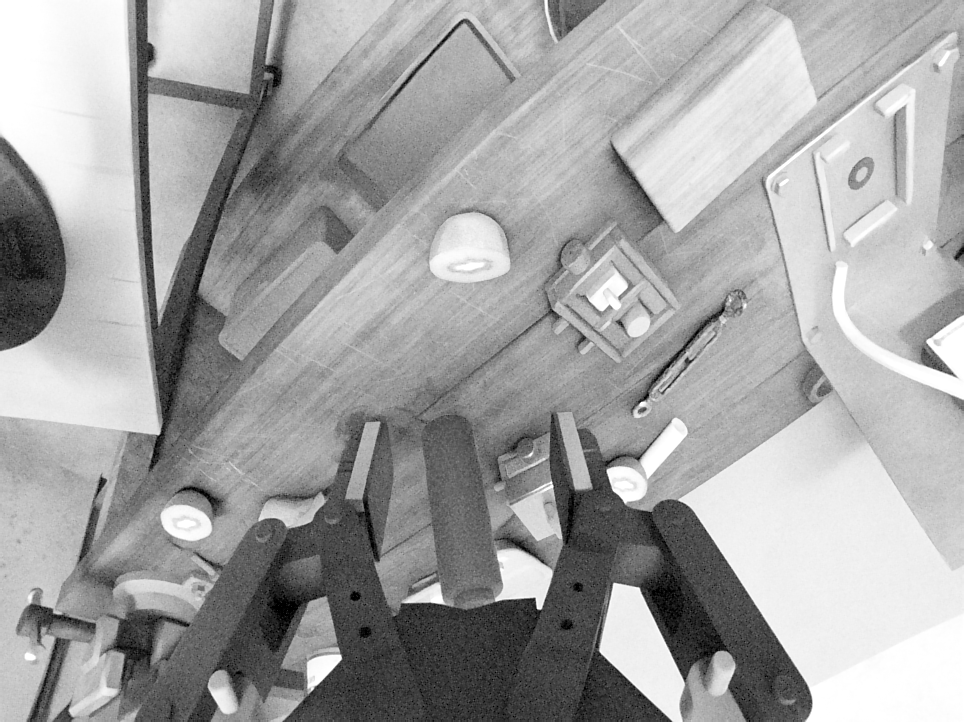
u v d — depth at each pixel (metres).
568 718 0.076
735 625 0.095
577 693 0.080
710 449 0.680
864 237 0.435
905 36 0.325
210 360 1.133
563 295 0.404
